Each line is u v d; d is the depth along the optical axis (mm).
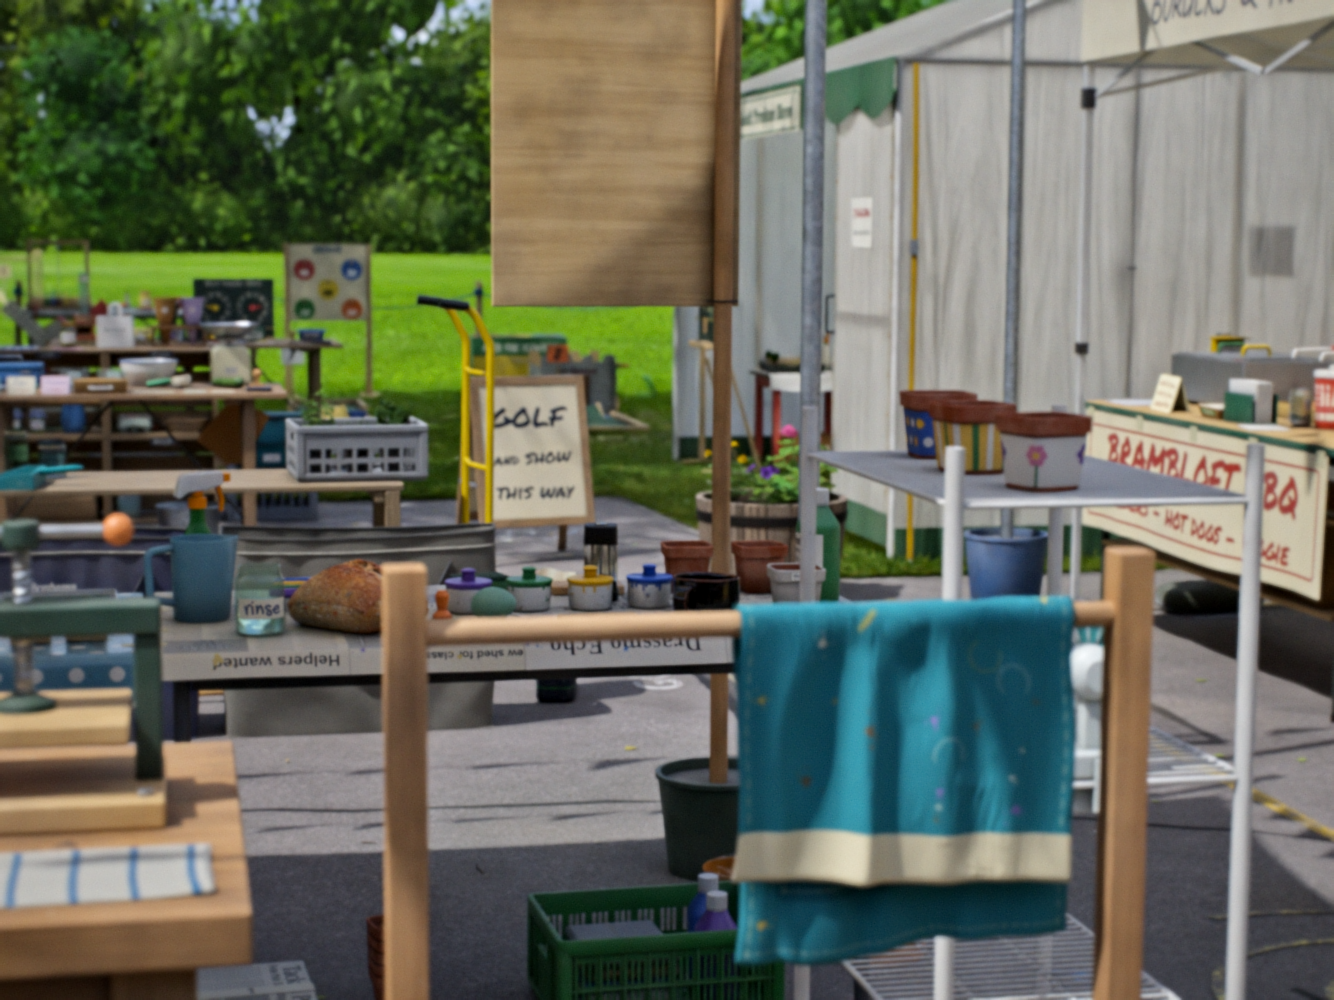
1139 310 9514
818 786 2121
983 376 9404
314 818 5331
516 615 3819
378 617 3670
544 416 9495
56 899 1903
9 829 2106
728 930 3931
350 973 4221
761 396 13440
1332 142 9601
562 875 4872
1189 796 5595
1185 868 4958
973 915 2186
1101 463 2990
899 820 2127
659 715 6493
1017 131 8106
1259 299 9612
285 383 18700
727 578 3928
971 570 8269
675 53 4729
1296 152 9569
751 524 8300
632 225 4752
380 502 6877
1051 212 9386
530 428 9464
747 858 2104
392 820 2027
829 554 4002
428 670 3586
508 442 9419
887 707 2112
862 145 9697
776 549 4119
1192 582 8343
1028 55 9288
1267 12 6614
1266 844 5158
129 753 2445
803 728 2109
